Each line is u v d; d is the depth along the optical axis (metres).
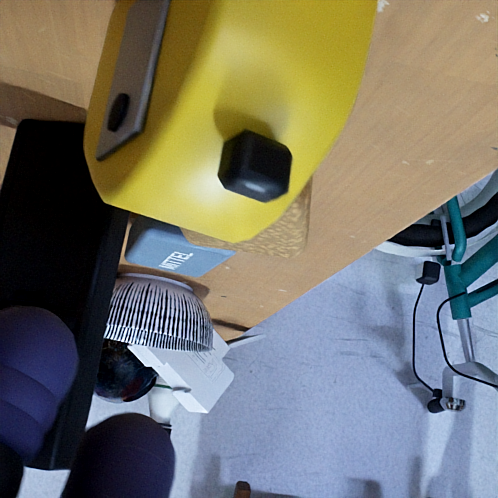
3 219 0.251
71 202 0.247
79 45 0.203
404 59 0.183
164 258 0.352
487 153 0.229
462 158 0.236
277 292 0.501
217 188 0.131
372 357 1.553
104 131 0.144
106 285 0.246
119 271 0.517
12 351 0.085
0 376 0.083
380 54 0.182
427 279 1.313
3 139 0.287
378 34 0.174
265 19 0.117
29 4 0.186
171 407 0.841
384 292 1.594
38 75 0.225
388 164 0.250
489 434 1.562
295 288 0.478
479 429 1.560
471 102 0.199
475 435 1.555
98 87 0.166
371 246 0.352
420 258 1.630
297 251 0.257
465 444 1.546
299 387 1.508
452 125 0.214
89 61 0.211
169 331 0.483
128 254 0.363
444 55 0.178
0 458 0.080
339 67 0.125
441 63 0.182
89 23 0.190
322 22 0.123
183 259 0.348
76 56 0.209
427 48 0.176
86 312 0.235
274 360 1.512
